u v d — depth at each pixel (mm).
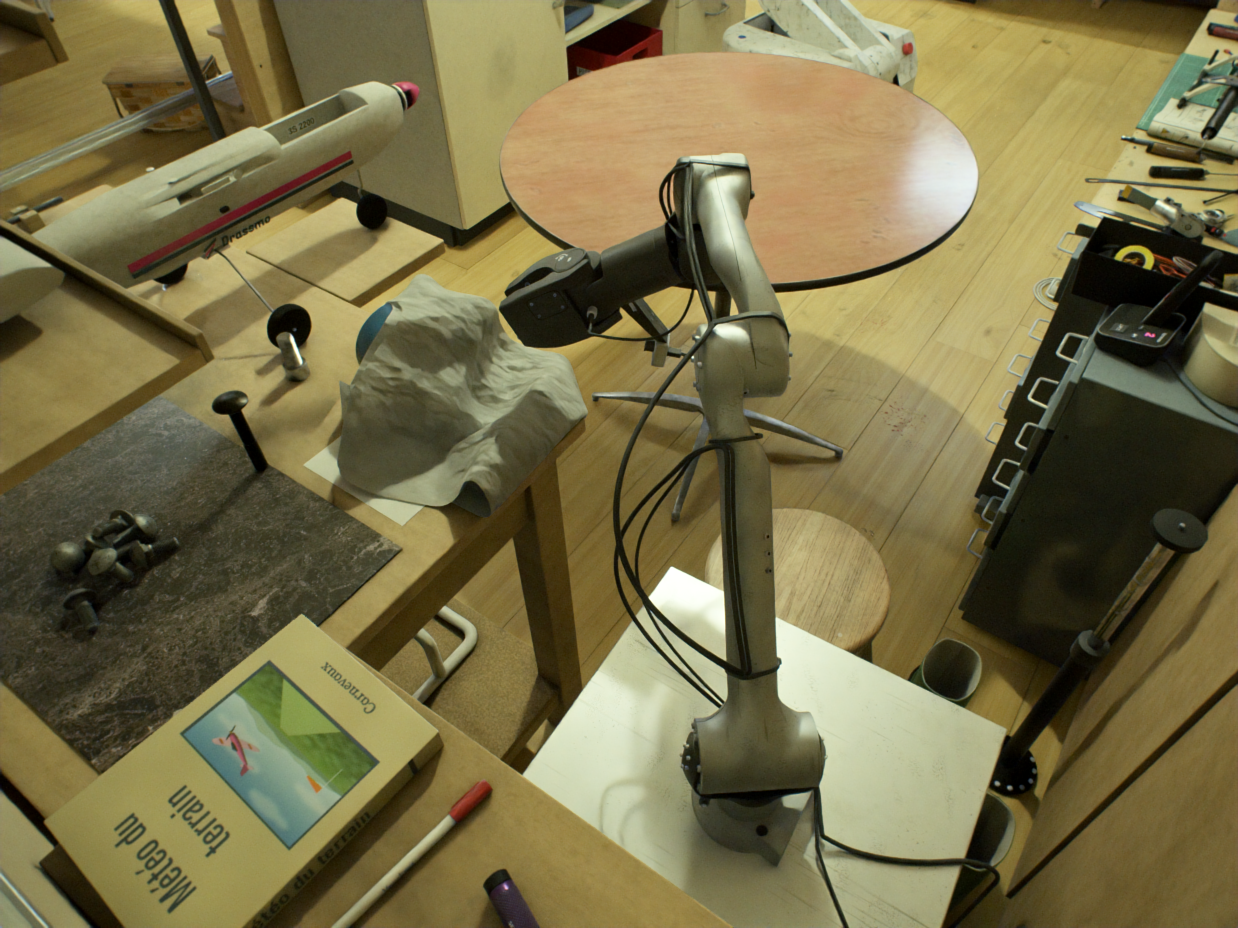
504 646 1550
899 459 2117
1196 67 1905
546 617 1332
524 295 940
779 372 701
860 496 2036
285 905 579
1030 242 2772
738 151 1625
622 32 3281
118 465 1021
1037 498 1477
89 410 478
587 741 875
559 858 599
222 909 556
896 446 2148
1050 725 1637
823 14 2878
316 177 1205
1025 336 2442
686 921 571
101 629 866
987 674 1712
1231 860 655
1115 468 1352
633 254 911
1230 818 694
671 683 919
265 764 622
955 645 1368
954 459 2115
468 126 2495
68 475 1011
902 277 2644
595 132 1683
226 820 595
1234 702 813
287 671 674
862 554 1362
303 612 878
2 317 512
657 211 1480
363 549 933
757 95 1791
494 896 564
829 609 1294
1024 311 2523
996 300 2561
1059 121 3352
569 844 605
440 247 1363
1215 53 1893
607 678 924
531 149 1637
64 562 886
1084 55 3783
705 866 791
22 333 526
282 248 1344
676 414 2233
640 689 915
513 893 564
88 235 991
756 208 1484
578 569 1896
